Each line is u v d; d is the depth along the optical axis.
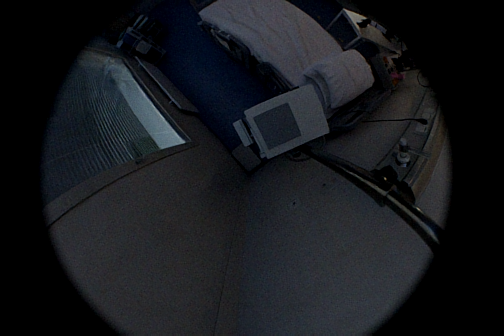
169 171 0.545
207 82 1.307
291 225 0.545
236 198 0.982
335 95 0.532
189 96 1.407
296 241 0.443
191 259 0.342
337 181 0.507
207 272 0.346
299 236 0.454
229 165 1.327
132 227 0.236
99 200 0.166
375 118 0.489
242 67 1.186
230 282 0.377
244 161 1.584
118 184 0.259
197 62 1.140
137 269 0.160
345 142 0.670
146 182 0.385
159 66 1.102
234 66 1.182
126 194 0.275
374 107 0.391
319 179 0.650
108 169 0.231
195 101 1.445
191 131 1.042
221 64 1.169
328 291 0.169
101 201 0.171
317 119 0.265
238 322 0.199
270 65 0.635
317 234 0.393
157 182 0.440
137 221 0.265
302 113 0.265
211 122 1.586
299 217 0.550
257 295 0.303
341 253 0.249
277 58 0.582
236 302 0.299
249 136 0.353
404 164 0.149
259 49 0.570
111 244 0.138
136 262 0.173
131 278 0.124
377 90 0.398
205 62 1.147
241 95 1.387
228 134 1.653
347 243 0.259
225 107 1.478
